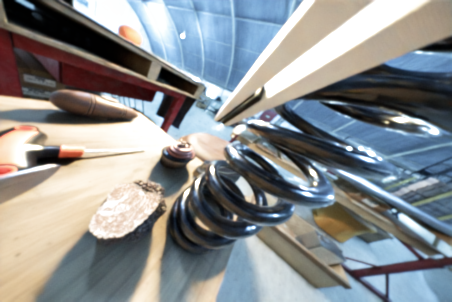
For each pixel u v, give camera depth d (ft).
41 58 2.014
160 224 0.398
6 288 0.208
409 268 2.393
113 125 0.784
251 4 12.489
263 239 2.650
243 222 0.304
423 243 2.481
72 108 0.631
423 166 14.231
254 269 2.105
